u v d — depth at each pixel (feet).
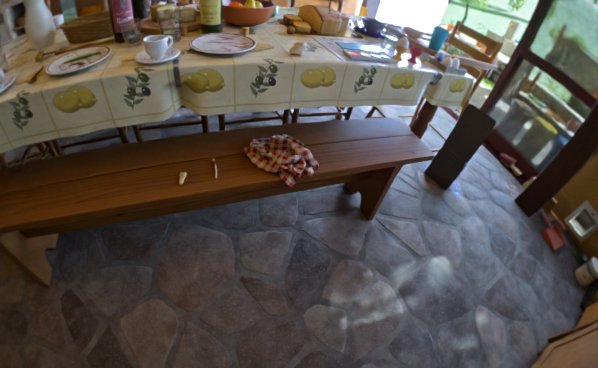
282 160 2.471
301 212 4.159
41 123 1.626
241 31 2.676
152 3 3.667
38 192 1.950
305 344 2.794
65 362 2.032
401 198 4.708
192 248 3.430
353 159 2.943
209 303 2.963
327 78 2.398
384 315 3.143
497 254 4.069
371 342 2.880
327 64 2.282
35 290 2.470
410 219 4.385
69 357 2.094
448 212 4.638
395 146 3.273
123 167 2.355
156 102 1.971
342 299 3.243
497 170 6.036
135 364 2.288
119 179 2.243
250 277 3.287
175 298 2.918
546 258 4.134
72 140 4.508
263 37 2.592
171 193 2.234
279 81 2.249
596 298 3.232
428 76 2.789
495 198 5.185
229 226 3.774
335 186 4.670
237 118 5.719
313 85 2.402
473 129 4.114
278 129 3.135
